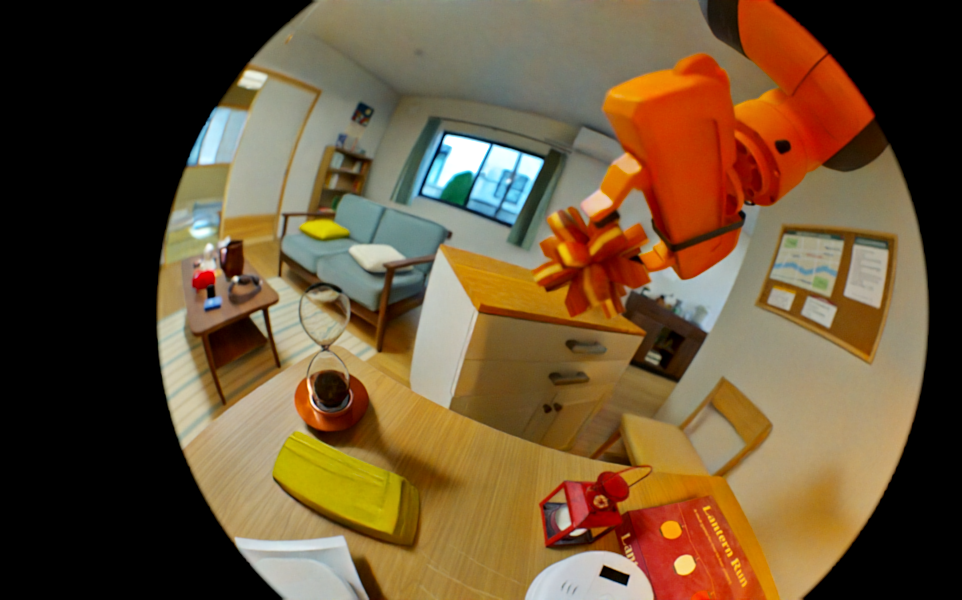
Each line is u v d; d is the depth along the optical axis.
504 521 0.173
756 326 0.849
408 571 0.085
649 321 2.618
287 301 1.025
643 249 2.797
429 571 0.094
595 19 0.624
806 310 0.554
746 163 0.116
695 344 2.662
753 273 0.955
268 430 0.103
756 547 0.132
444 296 0.735
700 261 0.196
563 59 1.156
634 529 0.169
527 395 0.725
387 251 1.330
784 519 0.261
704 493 0.270
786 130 0.068
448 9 0.585
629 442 0.828
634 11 0.455
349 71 1.095
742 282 1.033
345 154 2.007
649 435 0.830
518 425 0.787
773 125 0.073
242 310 0.367
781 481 0.379
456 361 0.565
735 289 1.081
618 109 0.083
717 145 0.094
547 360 0.694
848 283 0.338
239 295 0.364
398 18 0.555
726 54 0.442
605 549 0.164
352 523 0.091
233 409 0.076
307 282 1.352
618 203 0.128
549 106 2.049
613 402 1.854
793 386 0.530
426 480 0.181
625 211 2.680
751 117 0.081
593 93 1.535
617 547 0.167
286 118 0.793
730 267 2.740
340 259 1.163
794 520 0.219
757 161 0.097
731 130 0.082
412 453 0.202
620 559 0.127
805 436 0.380
